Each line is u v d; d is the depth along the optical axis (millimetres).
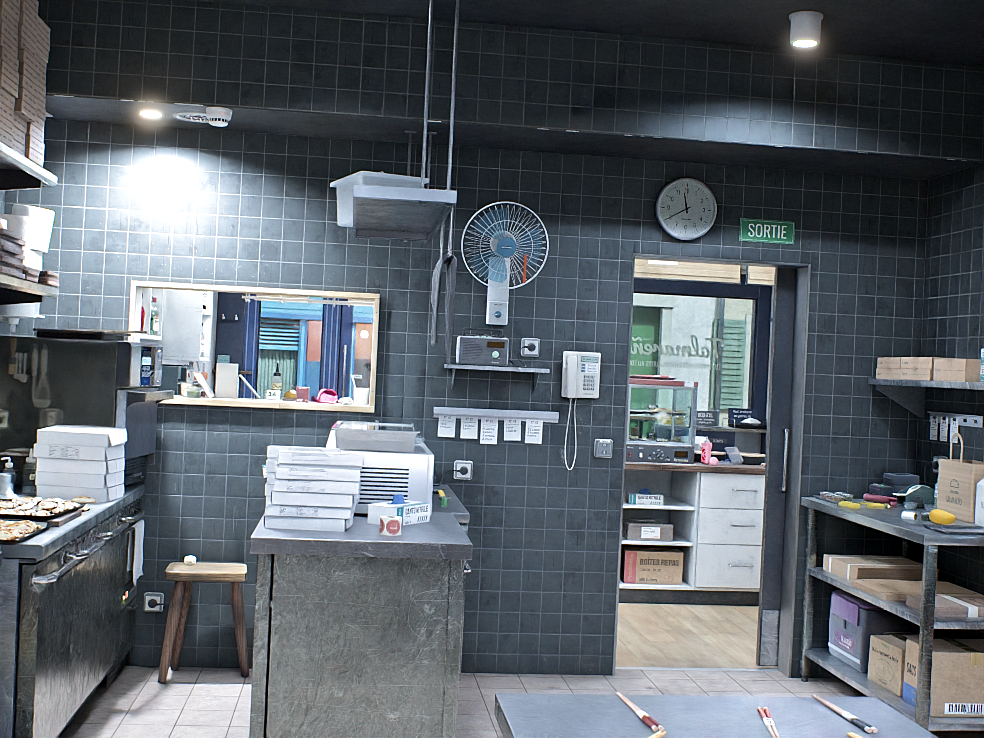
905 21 4869
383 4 4999
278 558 3807
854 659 5501
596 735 1879
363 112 5146
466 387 5762
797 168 5896
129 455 5123
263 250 5649
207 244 5619
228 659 5631
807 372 5960
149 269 5588
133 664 5564
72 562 4043
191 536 5611
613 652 5846
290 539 3784
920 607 4876
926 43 5166
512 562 5788
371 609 3842
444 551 3841
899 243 6016
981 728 4697
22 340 5062
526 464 5796
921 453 5971
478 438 5769
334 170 5687
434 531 4098
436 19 5190
